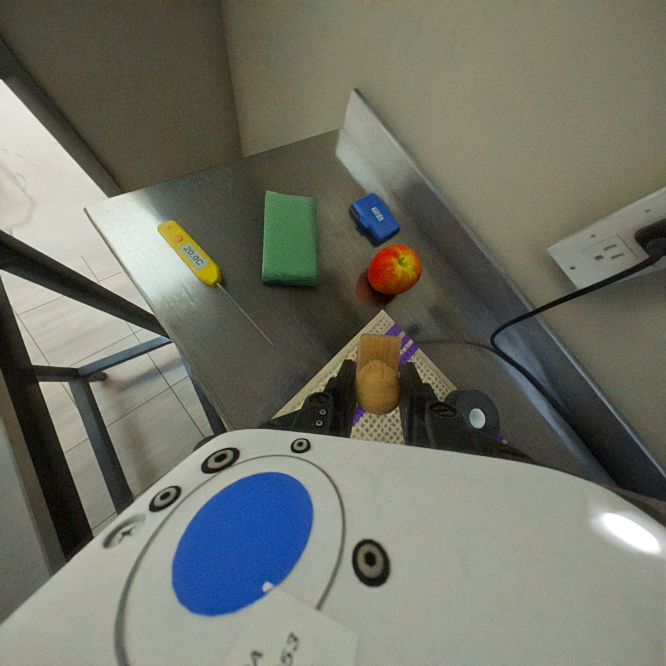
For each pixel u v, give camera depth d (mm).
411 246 405
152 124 645
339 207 387
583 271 272
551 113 246
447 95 306
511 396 376
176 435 901
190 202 322
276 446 53
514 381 386
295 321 316
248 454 50
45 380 672
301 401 288
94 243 1002
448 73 293
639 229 220
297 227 332
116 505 705
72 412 839
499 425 323
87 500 790
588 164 246
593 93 220
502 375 383
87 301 463
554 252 284
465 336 384
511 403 373
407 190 406
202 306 290
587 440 388
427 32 287
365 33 340
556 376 383
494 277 371
